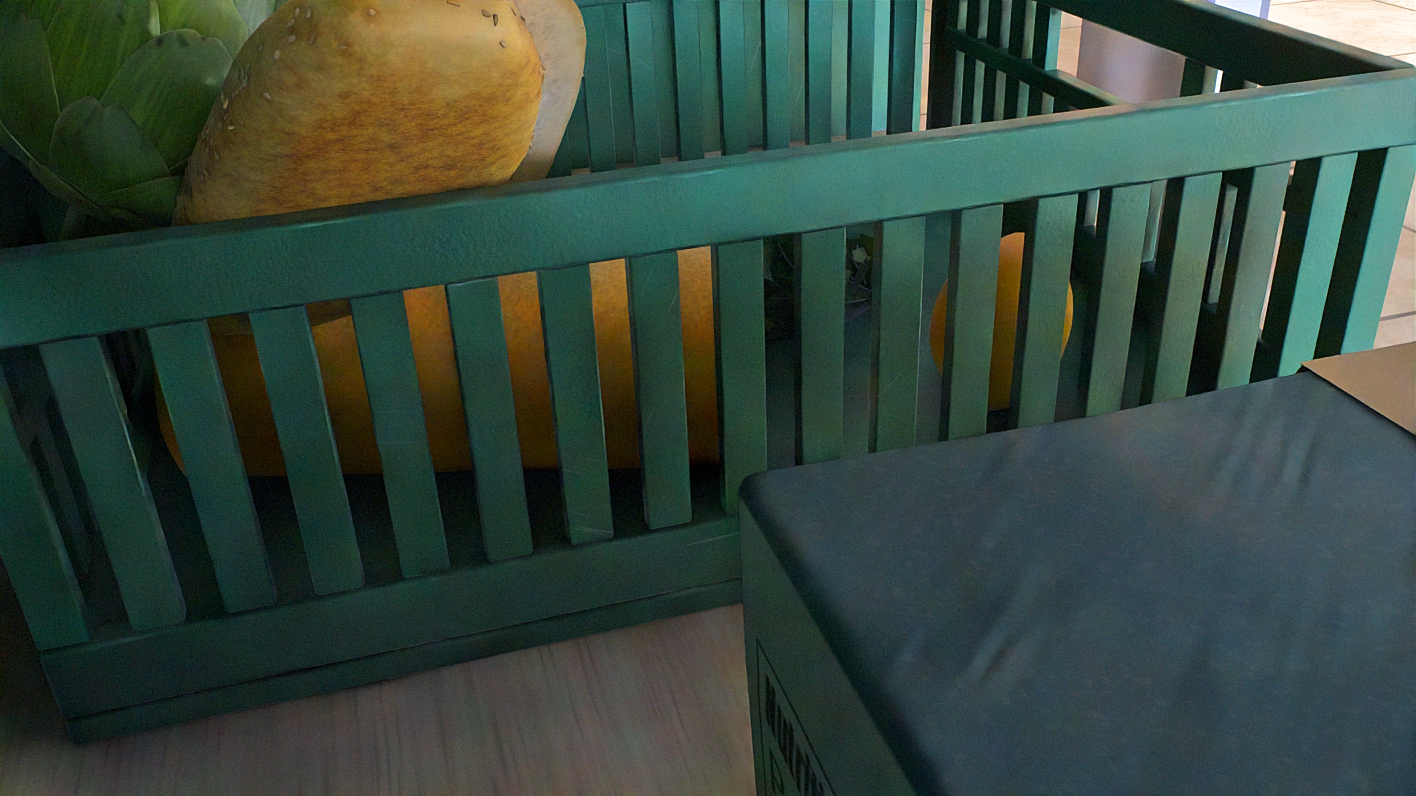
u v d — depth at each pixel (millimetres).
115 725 413
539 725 415
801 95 944
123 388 539
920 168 403
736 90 774
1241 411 244
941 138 402
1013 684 179
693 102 770
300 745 411
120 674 405
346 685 432
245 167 332
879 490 224
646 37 743
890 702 177
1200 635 187
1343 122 442
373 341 379
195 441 377
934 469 229
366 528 499
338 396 495
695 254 517
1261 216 454
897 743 172
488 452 408
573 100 396
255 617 409
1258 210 452
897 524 215
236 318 448
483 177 374
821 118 799
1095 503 218
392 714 422
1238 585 197
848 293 615
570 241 380
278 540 493
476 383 395
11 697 436
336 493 399
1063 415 556
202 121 397
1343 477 222
